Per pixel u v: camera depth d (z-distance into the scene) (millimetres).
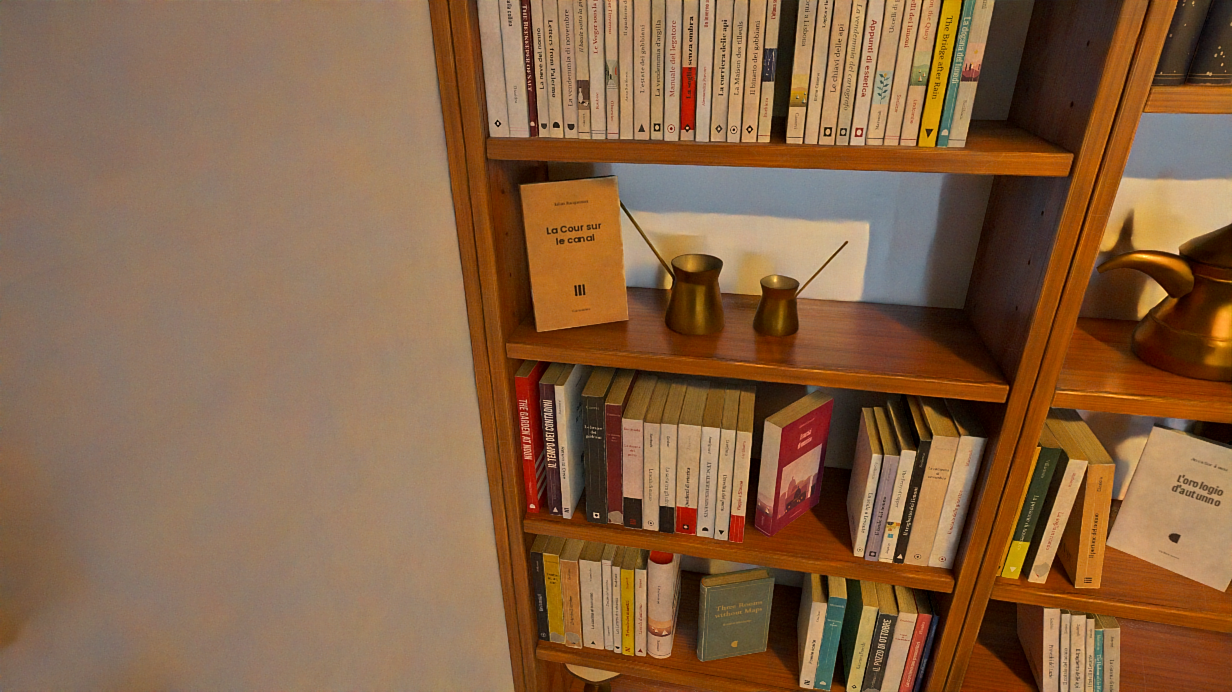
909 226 831
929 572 812
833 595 870
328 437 538
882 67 597
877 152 611
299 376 498
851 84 604
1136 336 730
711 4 600
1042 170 589
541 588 977
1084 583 782
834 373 714
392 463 640
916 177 805
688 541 864
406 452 665
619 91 660
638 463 838
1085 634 816
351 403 566
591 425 828
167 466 390
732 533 856
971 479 757
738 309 864
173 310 385
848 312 852
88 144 329
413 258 648
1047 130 645
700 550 860
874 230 842
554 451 864
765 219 864
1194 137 728
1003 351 711
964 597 800
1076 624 808
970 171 602
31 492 316
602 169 880
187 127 385
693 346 771
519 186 754
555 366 860
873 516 802
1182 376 695
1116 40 534
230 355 430
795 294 795
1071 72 603
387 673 663
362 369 578
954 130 606
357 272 559
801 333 798
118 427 357
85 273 333
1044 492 744
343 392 554
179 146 380
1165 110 550
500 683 1002
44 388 318
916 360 733
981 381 690
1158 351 700
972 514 765
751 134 645
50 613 329
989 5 560
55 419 324
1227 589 782
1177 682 897
